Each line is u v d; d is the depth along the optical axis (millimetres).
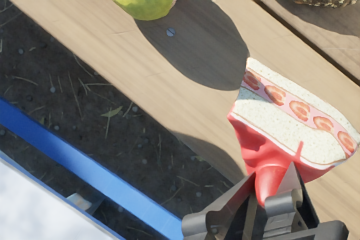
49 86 1594
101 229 891
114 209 1592
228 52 830
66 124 1593
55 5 833
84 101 1592
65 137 1593
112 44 832
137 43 832
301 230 566
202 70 831
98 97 1592
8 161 926
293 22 828
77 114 1593
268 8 836
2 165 891
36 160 1595
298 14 828
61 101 1593
